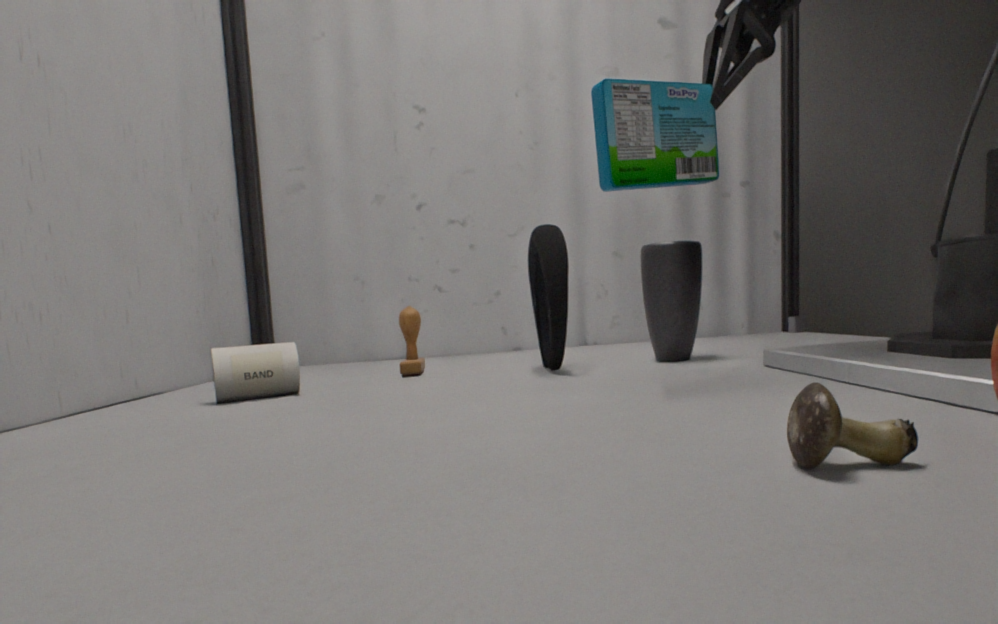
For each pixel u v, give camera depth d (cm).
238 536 23.8
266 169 110.3
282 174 111.1
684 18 122.8
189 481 32.8
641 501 25.1
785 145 126.5
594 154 121.8
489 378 74.5
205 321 93.2
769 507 23.5
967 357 49.6
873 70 196.6
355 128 112.6
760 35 60.6
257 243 108.2
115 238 72.8
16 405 56.2
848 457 29.9
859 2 193.4
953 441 31.8
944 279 55.6
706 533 21.3
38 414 58.7
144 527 25.5
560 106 119.3
